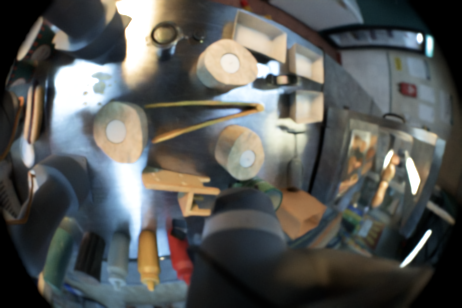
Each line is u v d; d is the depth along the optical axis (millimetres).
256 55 312
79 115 183
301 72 386
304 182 566
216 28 250
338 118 446
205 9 220
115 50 178
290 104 394
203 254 75
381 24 486
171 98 268
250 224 97
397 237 2460
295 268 62
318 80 400
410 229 149
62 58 107
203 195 371
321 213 405
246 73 240
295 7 966
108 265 182
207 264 71
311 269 58
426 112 527
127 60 200
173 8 192
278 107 388
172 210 345
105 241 274
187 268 246
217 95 308
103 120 163
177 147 306
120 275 179
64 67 121
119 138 187
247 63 234
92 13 62
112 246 237
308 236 3400
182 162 321
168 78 252
